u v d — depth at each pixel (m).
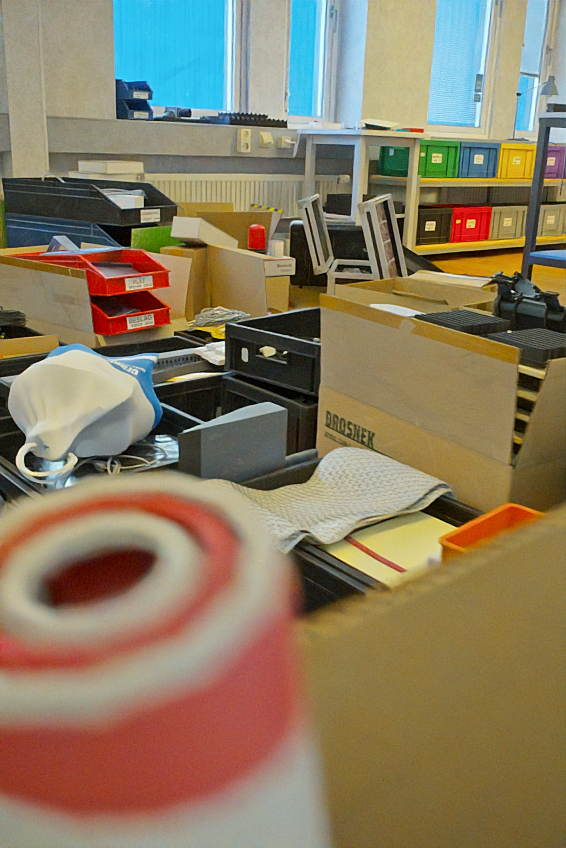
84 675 0.089
